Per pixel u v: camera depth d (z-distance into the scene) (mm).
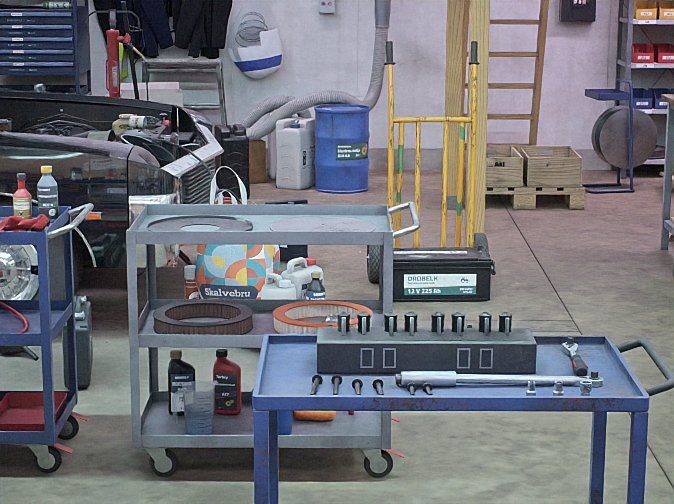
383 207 5127
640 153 10316
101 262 6294
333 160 10195
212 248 6467
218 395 5120
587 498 4730
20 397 5224
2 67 10554
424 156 11284
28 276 6385
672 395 5787
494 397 3128
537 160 9632
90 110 7850
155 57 11001
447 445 5214
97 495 4742
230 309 5076
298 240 4672
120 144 6366
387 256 4680
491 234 8866
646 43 10996
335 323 4835
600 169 11304
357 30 11071
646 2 10936
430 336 3401
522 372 3364
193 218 5066
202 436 4816
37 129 7408
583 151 11274
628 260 8172
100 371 6078
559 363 3451
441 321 3433
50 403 4821
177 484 4838
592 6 10917
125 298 7290
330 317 4974
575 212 9573
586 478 4903
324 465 5014
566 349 3524
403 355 3356
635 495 3178
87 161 6188
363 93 11175
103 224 6229
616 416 5533
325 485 4833
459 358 3356
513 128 11232
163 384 5906
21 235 4701
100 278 7709
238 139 9901
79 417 5224
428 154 11281
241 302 5203
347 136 10147
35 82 11161
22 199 5027
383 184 10615
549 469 4984
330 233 4667
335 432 4965
